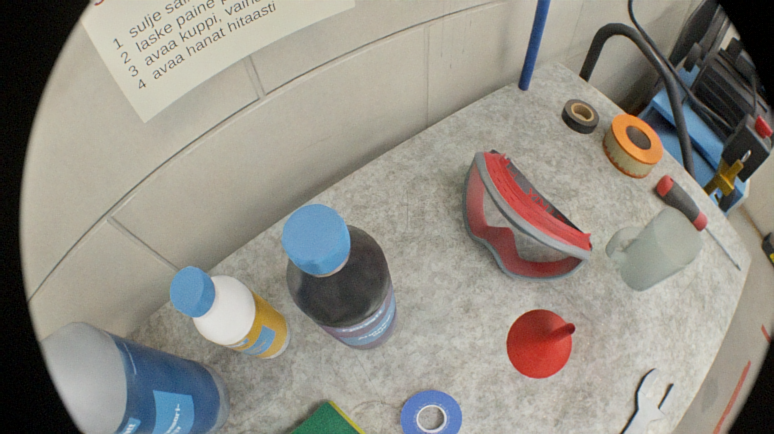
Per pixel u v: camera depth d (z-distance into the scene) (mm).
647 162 373
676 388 269
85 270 248
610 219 378
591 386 288
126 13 129
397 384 303
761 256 1175
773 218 1113
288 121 333
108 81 166
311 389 301
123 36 140
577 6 489
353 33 299
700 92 614
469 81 482
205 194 323
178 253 348
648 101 1691
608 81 928
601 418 270
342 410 292
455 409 278
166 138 244
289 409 291
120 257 281
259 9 201
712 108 616
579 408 278
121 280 300
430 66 406
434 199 397
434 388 300
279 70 280
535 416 280
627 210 383
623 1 577
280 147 352
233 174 332
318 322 213
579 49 626
